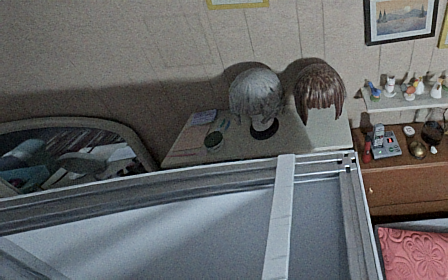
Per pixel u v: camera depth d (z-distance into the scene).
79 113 1.019
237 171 0.486
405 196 1.204
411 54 1.031
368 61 1.027
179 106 1.055
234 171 0.485
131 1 0.803
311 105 0.818
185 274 0.719
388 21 0.914
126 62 0.918
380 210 1.242
